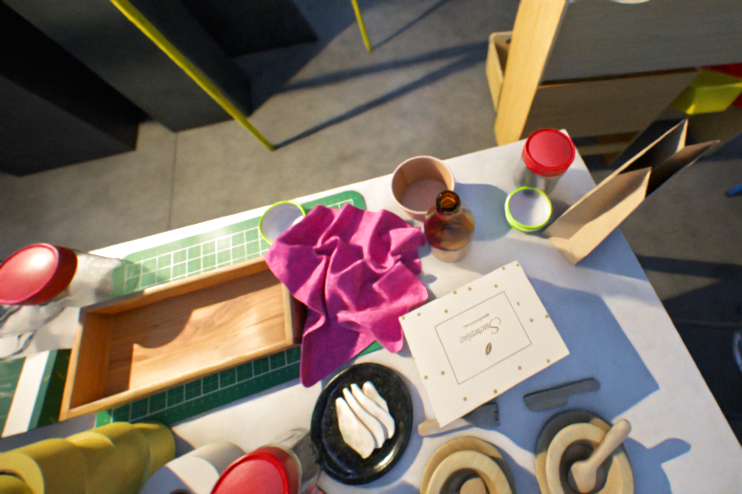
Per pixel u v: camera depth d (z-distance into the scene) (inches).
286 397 17.13
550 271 20.05
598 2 27.57
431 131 62.13
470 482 15.07
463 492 14.77
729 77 42.73
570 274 19.98
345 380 17.18
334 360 17.70
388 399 16.86
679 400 17.12
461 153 59.98
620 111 42.14
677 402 17.08
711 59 36.15
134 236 52.87
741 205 55.56
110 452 13.54
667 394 17.24
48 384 16.02
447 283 19.72
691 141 61.28
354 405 16.37
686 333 46.76
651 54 34.21
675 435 16.46
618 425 14.84
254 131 54.18
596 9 28.19
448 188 21.80
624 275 19.96
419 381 17.47
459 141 61.15
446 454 15.71
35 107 47.12
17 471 11.25
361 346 18.03
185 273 19.83
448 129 62.35
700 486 15.60
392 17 76.38
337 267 18.68
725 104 42.28
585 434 15.33
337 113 63.96
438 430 16.31
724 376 44.41
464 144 60.85
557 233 19.82
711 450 16.20
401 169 20.28
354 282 18.37
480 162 23.45
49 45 49.49
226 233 20.95
